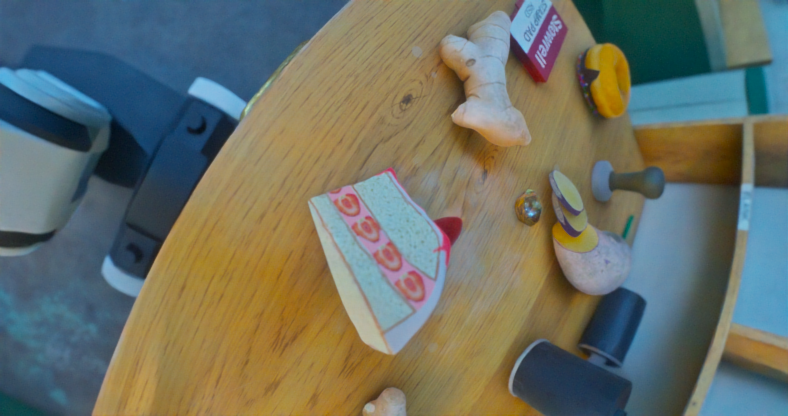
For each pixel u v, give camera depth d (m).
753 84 0.317
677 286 0.348
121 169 0.529
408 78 0.201
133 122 0.528
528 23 0.235
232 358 0.167
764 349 0.153
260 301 0.173
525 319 0.300
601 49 0.267
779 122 0.196
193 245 0.151
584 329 0.387
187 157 0.586
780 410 0.155
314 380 0.195
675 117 0.469
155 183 0.557
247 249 0.166
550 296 0.319
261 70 0.796
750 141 0.224
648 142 0.401
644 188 0.278
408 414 0.241
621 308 0.342
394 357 0.225
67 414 0.572
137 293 0.555
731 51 0.374
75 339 0.599
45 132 0.164
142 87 0.524
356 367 0.210
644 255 0.423
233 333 0.166
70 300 0.591
